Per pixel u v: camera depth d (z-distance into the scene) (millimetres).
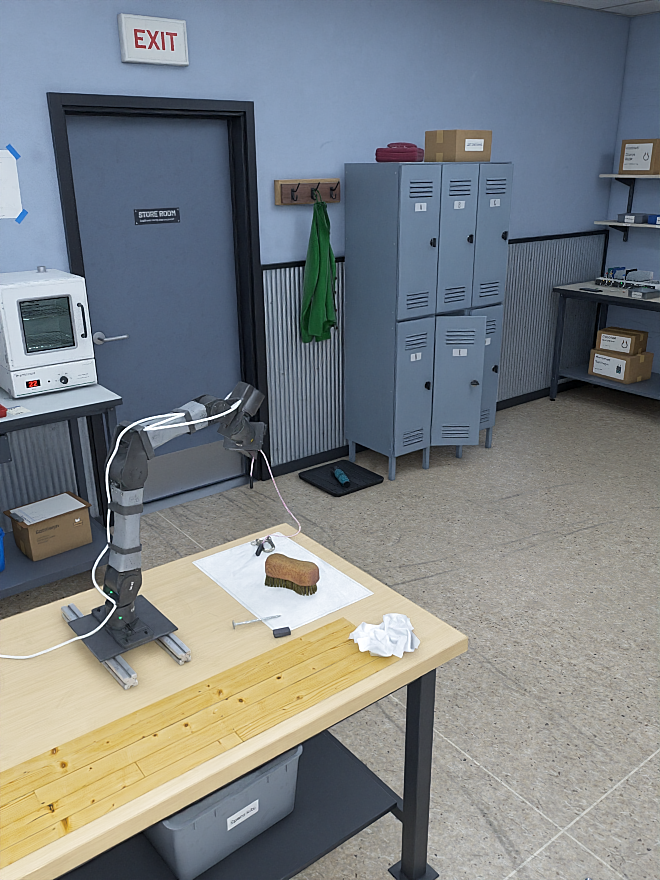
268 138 3937
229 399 1794
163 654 1693
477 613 3171
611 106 5598
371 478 4522
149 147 3675
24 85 3170
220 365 4269
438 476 4556
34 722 1491
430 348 4352
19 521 3233
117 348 3863
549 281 5692
